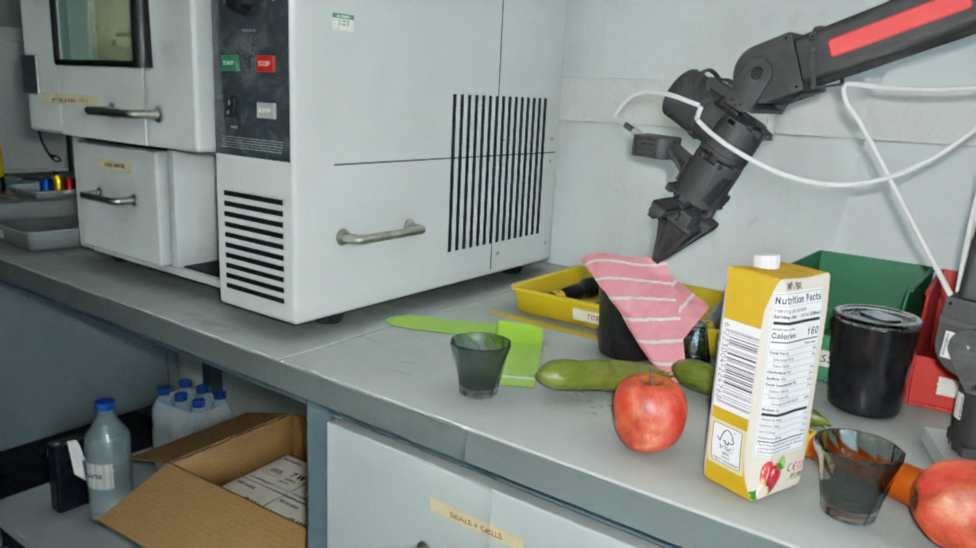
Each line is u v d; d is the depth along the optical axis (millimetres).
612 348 972
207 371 2216
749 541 598
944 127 1100
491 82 1215
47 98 1224
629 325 920
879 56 723
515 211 1330
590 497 682
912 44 701
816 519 619
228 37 965
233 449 1639
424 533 884
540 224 1405
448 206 1182
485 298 1253
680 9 1325
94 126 1151
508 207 1313
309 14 911
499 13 1202
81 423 2181
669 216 889
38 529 1688
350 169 1006
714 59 1304
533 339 1020
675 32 1337
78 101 1168
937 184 1137
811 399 643
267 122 946
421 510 881
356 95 992
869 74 1168
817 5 1196
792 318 604
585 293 1233
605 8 1408
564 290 1200
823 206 1237
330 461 966
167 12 997
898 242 1180
